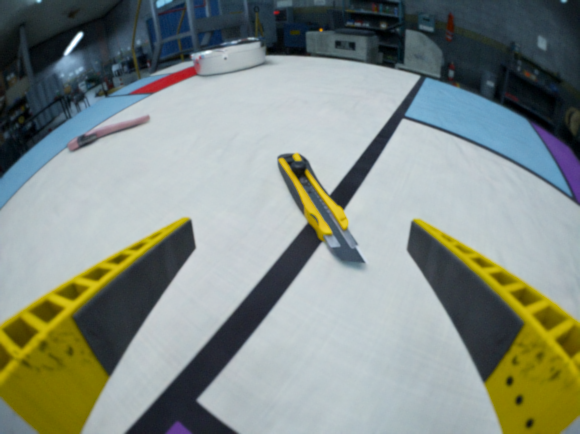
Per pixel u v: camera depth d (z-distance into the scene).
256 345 0.140
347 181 0.245
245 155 0.293
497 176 0.244
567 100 2.023
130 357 0.130
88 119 0.628
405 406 0.101
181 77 0.769
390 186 0.236
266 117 0.374
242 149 0.305
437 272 0.074
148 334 0.144
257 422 0.105
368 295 0.158
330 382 0.120
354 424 0.099
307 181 0.234
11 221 0.263
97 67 10.086
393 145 0.294
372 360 0.126
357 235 0.196
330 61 0.735
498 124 0.381
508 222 0.188
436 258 0.076
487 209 0.204
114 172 0.307
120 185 0.279
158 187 0.264
